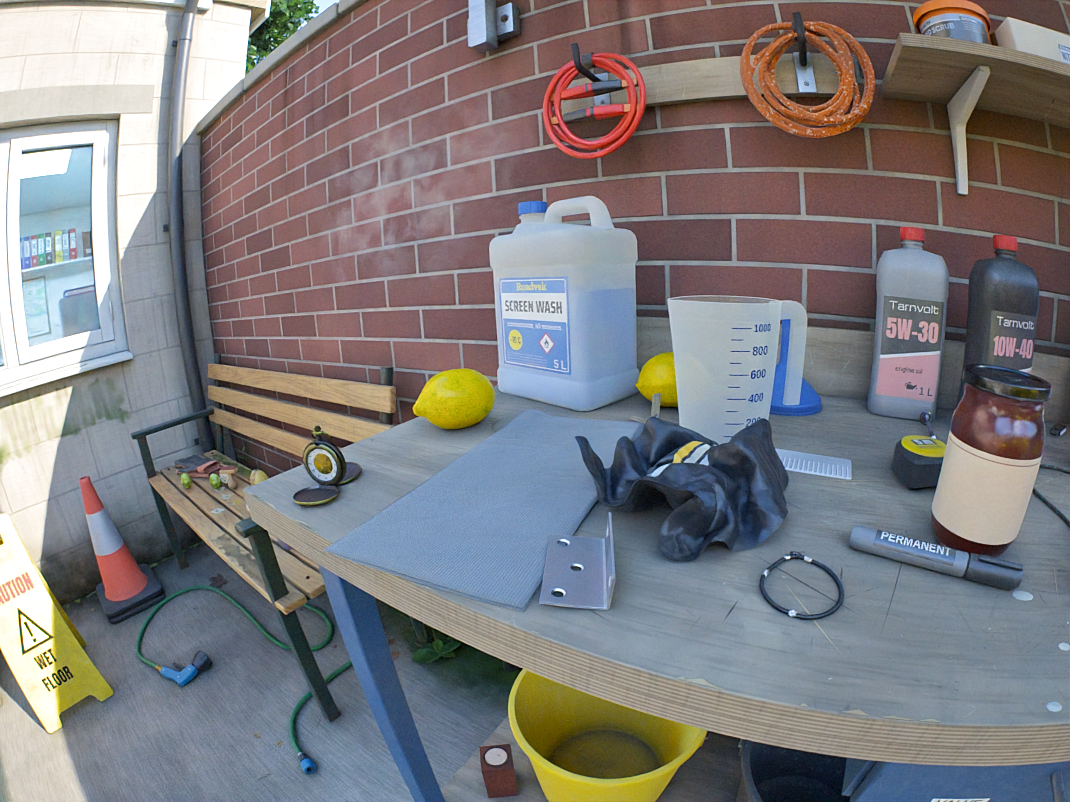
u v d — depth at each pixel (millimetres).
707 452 369
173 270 1540
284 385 1323
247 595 1460
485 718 1012
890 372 491
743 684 181
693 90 607
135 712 828
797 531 300
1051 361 389
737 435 347
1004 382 186
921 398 469
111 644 1059
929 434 418
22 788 391
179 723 846
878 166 506
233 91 1288
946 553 212
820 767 572
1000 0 265
